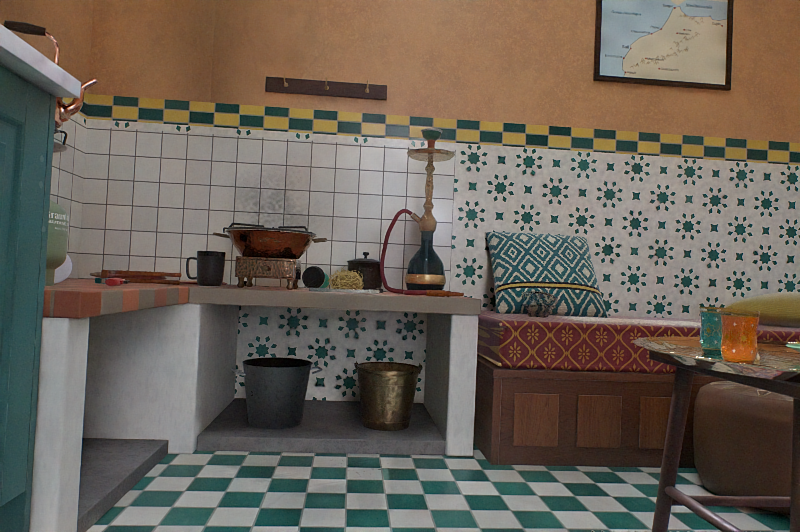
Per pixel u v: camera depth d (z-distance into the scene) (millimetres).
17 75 913
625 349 1783
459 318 1814
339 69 2384
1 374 919
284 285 2334
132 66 2312
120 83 2307
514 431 1739
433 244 2391
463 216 2410
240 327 2320
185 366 1709
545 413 1749
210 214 2316
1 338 916
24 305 962
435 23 2424
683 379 1109
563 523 1326
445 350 1898
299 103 2366
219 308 1969
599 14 2466
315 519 1287
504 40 2448
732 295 2503
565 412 1759
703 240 2498
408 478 1584
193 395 1710
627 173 2476
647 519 1371
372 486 1510
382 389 1889
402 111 2402
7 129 904
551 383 1758
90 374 1686
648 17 2496
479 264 2410
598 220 2460
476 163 2420
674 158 2496
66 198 2147
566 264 2254
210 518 1268
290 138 2356
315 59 2376
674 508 1449
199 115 2326
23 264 954
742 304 2152
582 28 2479
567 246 2320
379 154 2381
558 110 2460
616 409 1768
